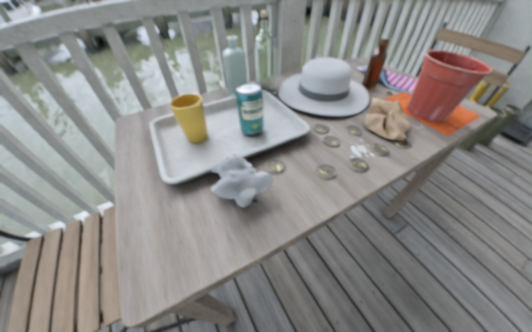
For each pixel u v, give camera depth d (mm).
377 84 721
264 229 338
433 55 521
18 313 455
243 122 473
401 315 813
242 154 424
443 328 767
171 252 314
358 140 496
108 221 643
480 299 828
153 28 624
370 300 856
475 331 748
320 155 461
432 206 1175
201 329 801
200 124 458
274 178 416
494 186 1265
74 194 864
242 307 854
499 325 752
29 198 768
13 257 875
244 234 333
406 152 463
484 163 1417
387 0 982
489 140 1507
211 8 675
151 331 652
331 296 874
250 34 789
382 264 959
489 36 1698
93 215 660
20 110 578
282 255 1006
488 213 1126
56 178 783
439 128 527
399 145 477
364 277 922
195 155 464
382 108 527
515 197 1201
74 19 501
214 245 321
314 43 959
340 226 1106
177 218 356
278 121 553
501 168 1378
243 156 423
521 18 1436
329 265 966
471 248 989
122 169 445
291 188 397
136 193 397
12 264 926
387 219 1126
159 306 263
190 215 360
